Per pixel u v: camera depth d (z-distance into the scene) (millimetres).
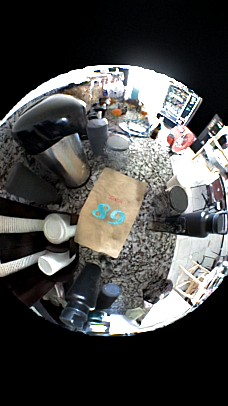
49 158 143
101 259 248
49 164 161
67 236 223
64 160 175
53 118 58
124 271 275
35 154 112
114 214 321
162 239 303
